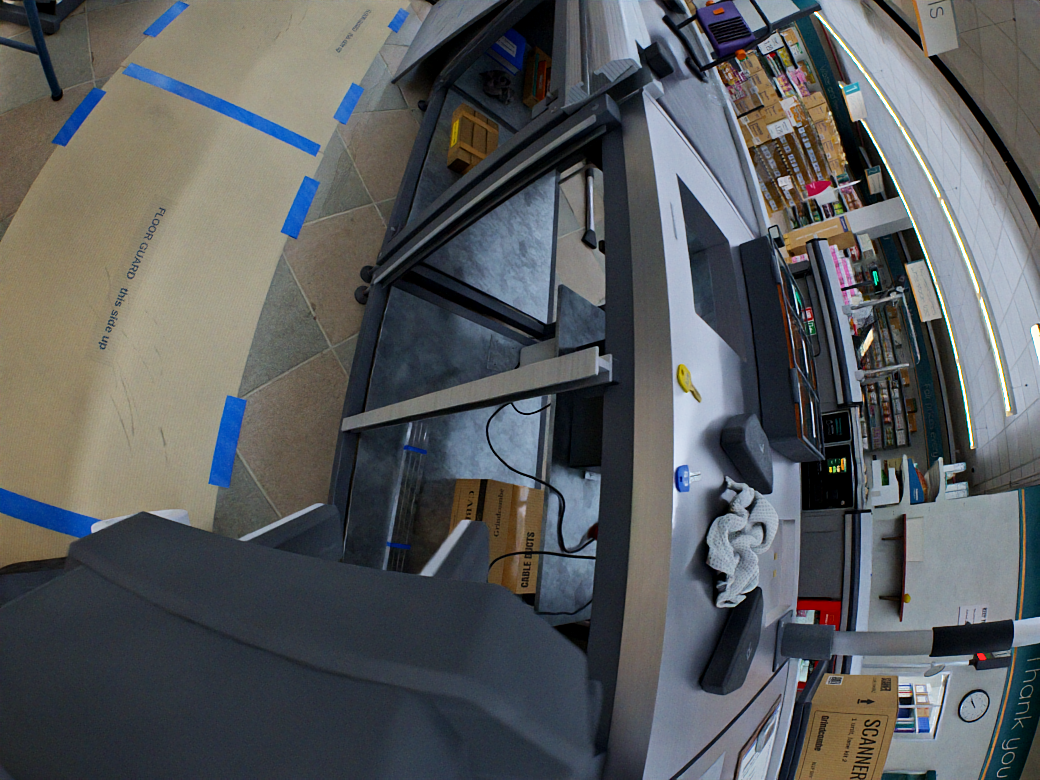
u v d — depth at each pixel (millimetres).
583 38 555
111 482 599
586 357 389
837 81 7582
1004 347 3048
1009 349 2890
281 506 852
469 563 99
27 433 479
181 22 731
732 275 574
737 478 434
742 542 358
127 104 650
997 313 3107
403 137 1263
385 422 738
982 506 2022
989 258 2980
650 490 337
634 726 269
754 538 371
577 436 830
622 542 347
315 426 944
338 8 1128
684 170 511
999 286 2867
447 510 985
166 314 731
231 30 849
